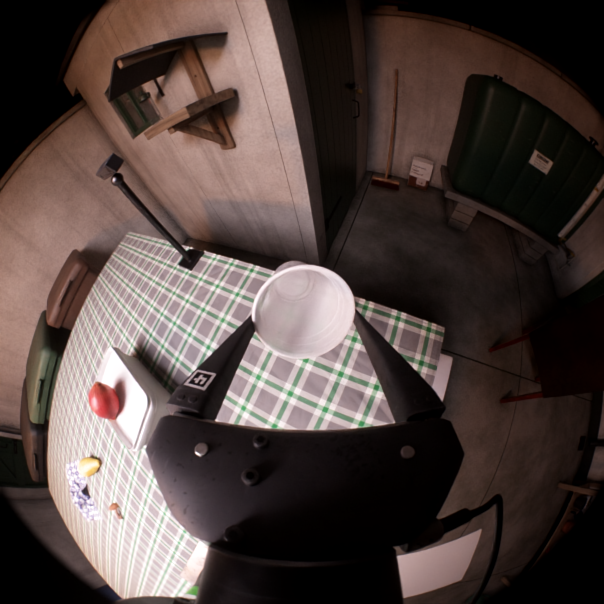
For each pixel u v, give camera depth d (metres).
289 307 0.367
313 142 0.701
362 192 1.822
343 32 0.396
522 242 1.104
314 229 1.077
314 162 0.783
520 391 0.739
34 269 0.537
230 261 0.448
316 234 1.133
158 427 0.059
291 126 0.550
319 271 1.474
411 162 1.628
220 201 1.162
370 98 1.178
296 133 0.574
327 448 0.057
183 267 0.466
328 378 0.300
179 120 0.378
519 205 0.792
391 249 1.451
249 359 0.336
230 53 0.284
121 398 0.264
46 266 0.640
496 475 0.525
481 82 0.328
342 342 0.322
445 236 1.419
